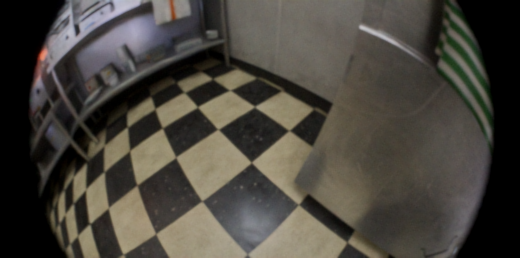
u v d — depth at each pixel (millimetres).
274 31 868
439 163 93
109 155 639
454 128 60
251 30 1007
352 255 353
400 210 184
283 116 915
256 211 528
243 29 1059
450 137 69
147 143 741
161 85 1246
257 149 742
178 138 779
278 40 894
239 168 665
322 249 400
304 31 717
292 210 529
